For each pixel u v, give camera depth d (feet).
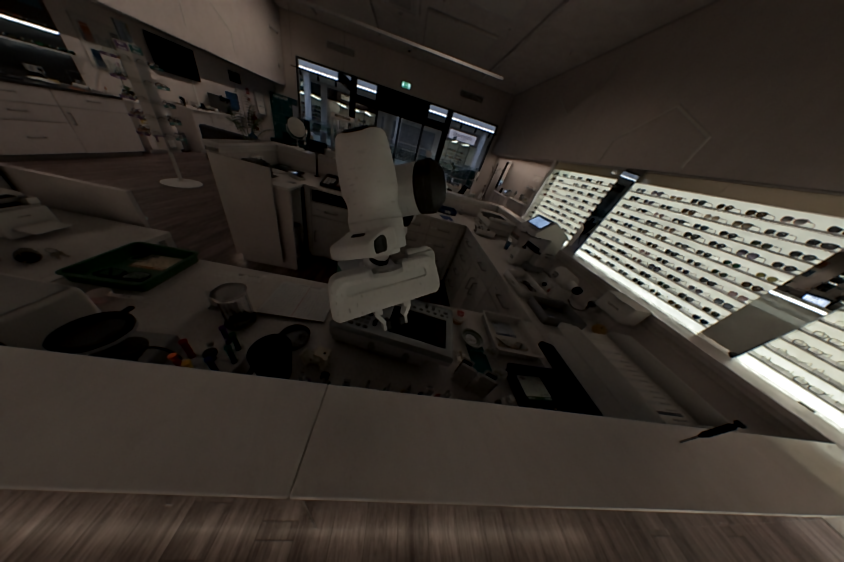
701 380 2.477
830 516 1.183
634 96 10.542
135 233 2.590
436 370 2.069
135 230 2.635
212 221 8.261
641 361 2.286
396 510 1.298
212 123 15.676
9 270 1.804
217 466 0.749
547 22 11.586
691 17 8.863
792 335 5.641
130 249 2.258
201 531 2.534
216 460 0.760
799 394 5.392
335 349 1.977
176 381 0.924
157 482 0.687
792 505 1.177
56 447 0.693
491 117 25.193
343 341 2.030
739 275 6.681
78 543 2.281
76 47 9.842
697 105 8.082
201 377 0.960
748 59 7.036
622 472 1.089
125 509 1.257
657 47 9.949
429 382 1.943
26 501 1.043
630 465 1.130
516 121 22.371
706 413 1.798
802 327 5.493
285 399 0.973
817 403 5.160
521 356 2.465
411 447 0.944
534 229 4.394
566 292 3.953
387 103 24.322
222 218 8.641
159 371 0.938
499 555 2.984
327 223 7.030
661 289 8.466
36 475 0.640
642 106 10.065
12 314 1.245
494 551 3.003
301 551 2.597
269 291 2.366
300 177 6.397
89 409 0.785
